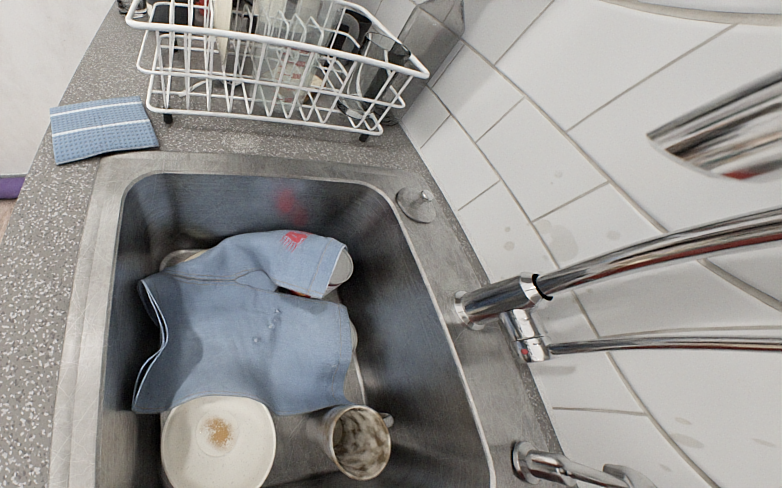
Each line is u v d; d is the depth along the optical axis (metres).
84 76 0.347
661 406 0.167
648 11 0.168
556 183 0.226
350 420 0.333
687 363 0.157
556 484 0.203
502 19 0.249
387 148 0.389
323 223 0.415
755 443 0.144
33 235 0.226
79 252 0.224
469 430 0.227
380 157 0.374
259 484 0.261
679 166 0.157
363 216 0.375
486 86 0.282
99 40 0.403
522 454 0.204
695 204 0.153
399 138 0.412
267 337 0.374
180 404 0.275
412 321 0.301
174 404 0.279
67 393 0.176
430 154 0.383
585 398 0.209
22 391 0.174
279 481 0.316
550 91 0.219
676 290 0.160
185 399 0.277
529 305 0.201
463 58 0.304
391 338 0.334
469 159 0.320
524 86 0.241
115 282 0.226
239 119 0.352
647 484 0.141
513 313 0.213
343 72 0.449
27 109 0.912
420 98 0.386
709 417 0.153
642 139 0.169
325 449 0.276
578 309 0.215
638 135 0.171
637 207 0.174
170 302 0.337
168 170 0.286
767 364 0.140
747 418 0.145
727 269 0.146
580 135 0.202
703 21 0.153
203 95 0.334
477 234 0.320
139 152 0.288
